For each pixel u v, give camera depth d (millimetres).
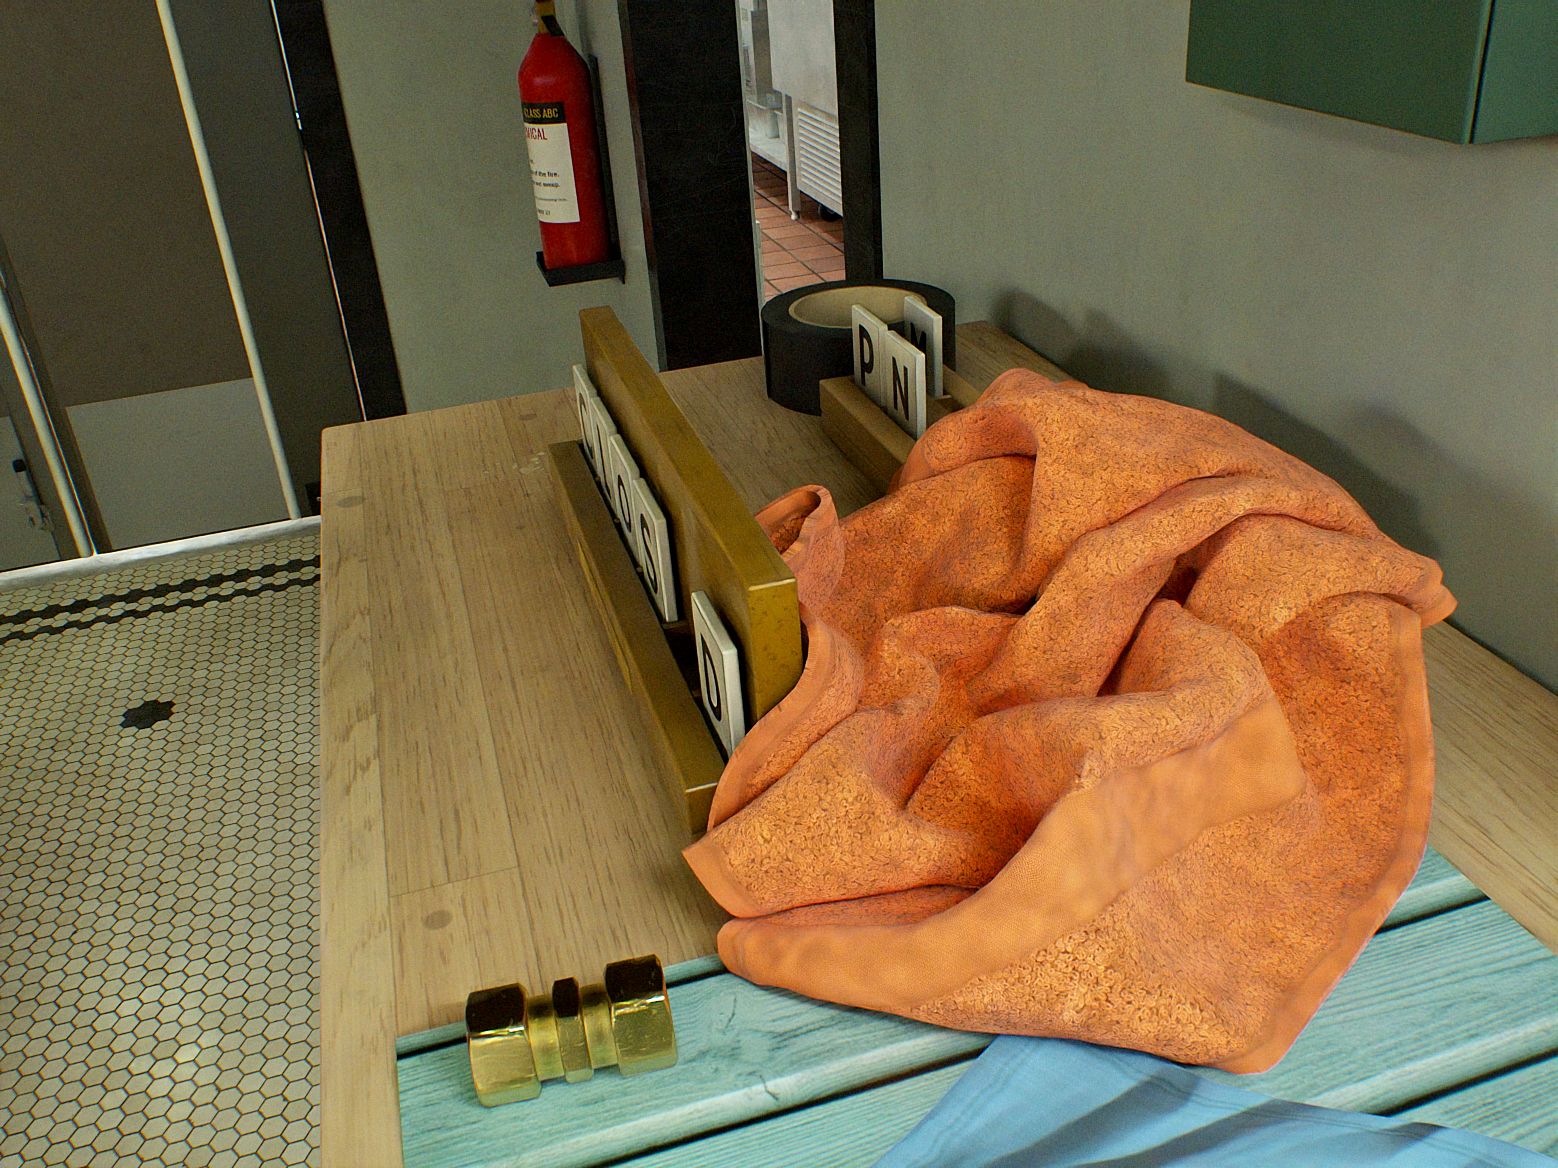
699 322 2113
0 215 2406
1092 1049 354
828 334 750
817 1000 377
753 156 6032
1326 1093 337
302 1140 1437
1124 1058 350
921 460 526
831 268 4321
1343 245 562
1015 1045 356
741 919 395
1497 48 376
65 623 2518
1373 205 540
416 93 2478
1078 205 774
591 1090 354
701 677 458
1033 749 388
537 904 422
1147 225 707
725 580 424
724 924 391
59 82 2342
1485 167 480
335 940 413
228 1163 1415
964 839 396
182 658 2373
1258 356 636
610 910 417
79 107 2369
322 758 501
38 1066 1551
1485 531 516
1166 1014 337
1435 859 410
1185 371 700
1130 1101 337
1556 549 484
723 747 443
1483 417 506
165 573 2679
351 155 2485
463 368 2732
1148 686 413
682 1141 338
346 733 514
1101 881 349
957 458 517
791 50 4376
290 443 2744
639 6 1881
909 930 356
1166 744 375
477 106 2519
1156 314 716
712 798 424
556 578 615
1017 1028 347
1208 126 637
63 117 2368
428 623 586
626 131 2113
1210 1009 343
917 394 648
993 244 895
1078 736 367
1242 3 470
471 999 349
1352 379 574
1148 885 370
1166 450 466
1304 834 406
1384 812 412
